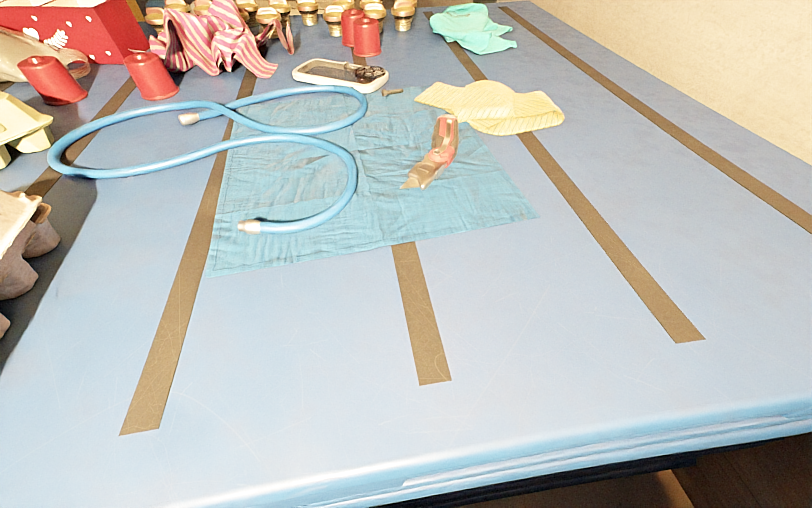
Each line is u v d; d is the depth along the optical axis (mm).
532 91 518
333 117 469
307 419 213
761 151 399
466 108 448
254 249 308
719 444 334
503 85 526
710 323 254
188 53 541
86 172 377
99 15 556
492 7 827
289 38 620
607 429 212
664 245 305
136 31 631
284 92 512
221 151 418
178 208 349
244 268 294
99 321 262
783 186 357
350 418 213
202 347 247
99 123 452
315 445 203
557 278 283
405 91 521
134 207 351
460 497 422
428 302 269
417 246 309
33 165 403
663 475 665
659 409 214
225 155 412
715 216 329
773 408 222
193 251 309
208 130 454
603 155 401
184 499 188
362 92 514
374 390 225
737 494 554
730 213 331
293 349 245
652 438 313
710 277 281
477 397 221
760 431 337
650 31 601
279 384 228
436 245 310
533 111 457
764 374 229
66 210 349
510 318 259
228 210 344
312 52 642
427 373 231
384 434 207
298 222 315
